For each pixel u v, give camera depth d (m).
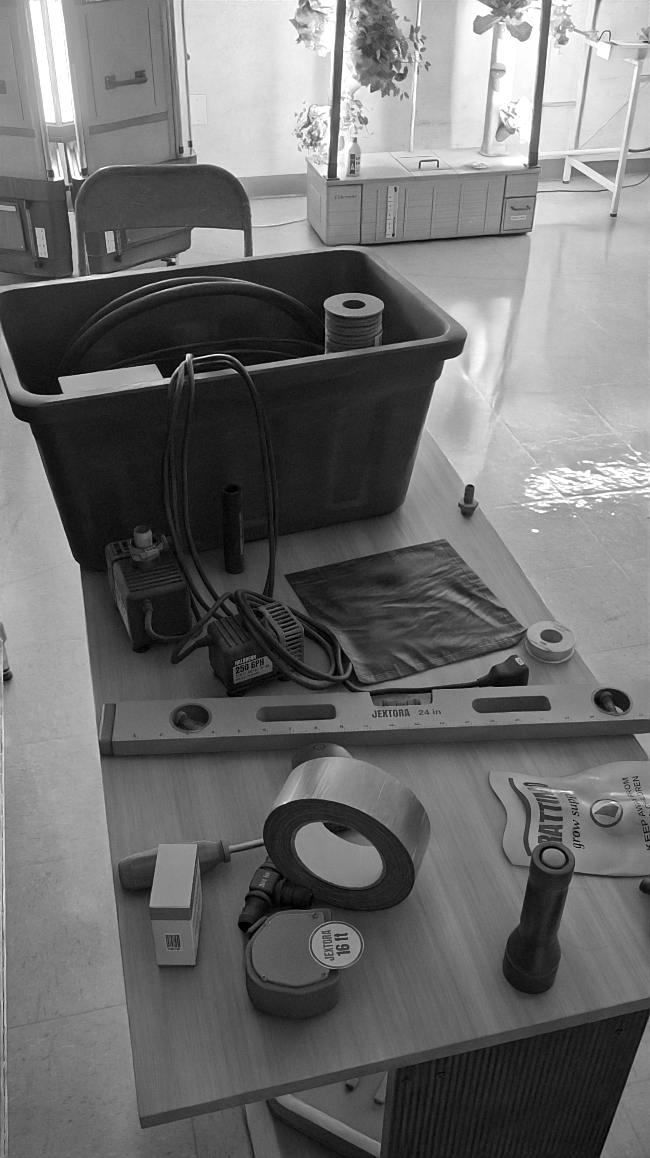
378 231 4.404
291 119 4.771
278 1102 1.390
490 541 1.355
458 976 0.856
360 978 0.854
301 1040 0.811
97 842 1.912
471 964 0.865
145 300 1.319
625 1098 1.548
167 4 3.487
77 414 1.107
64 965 1.712
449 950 0.875
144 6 3.438
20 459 2.998
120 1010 1.650
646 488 2.915
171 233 3.905
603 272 4.233
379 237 4.423
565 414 3.257
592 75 4.986
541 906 0.789
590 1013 0.835
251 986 0.812
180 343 1.433
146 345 1.425
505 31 4.223
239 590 1.136
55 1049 1.598
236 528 1.252
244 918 0.874
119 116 3.549
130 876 0.901
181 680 1.136
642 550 2.675
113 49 3.428
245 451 1.248
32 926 1.770
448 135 4.986
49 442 1.140
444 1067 0.922
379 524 1.383
